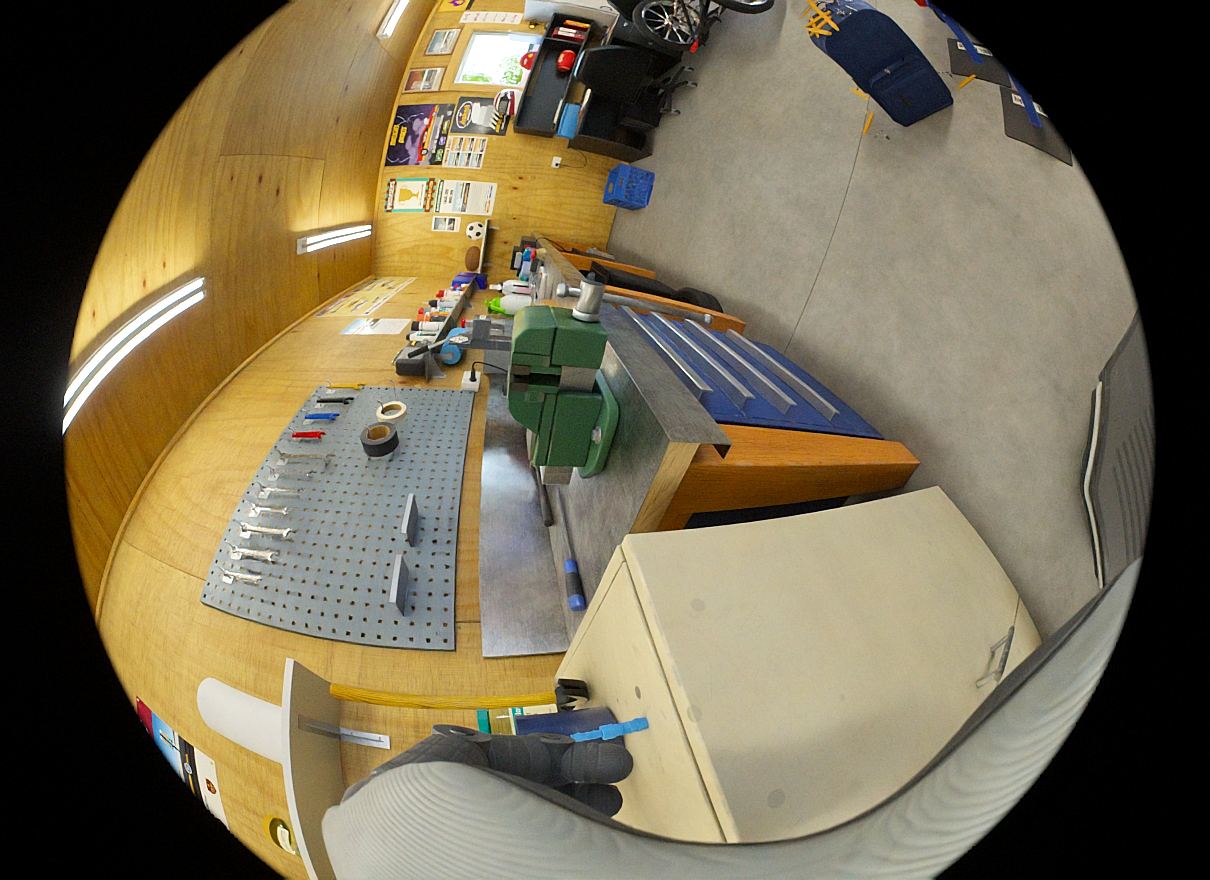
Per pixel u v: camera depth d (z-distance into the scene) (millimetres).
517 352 354
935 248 508
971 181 302
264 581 461
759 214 1186
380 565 644
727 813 97
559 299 900
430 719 430
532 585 732
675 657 183
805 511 799
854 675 177
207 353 728
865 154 614
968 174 299
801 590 246
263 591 442
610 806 55
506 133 2231
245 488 623
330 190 1413
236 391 901
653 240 2218
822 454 476
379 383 1253
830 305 915
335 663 432
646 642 209
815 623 218
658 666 192
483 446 1083
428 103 1747
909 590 262
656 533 269
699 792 120
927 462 613
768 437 468
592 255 2532
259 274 1005
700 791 120
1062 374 211
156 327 311
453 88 1708
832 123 679
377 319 1814
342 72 665
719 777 117
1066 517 191
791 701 161
